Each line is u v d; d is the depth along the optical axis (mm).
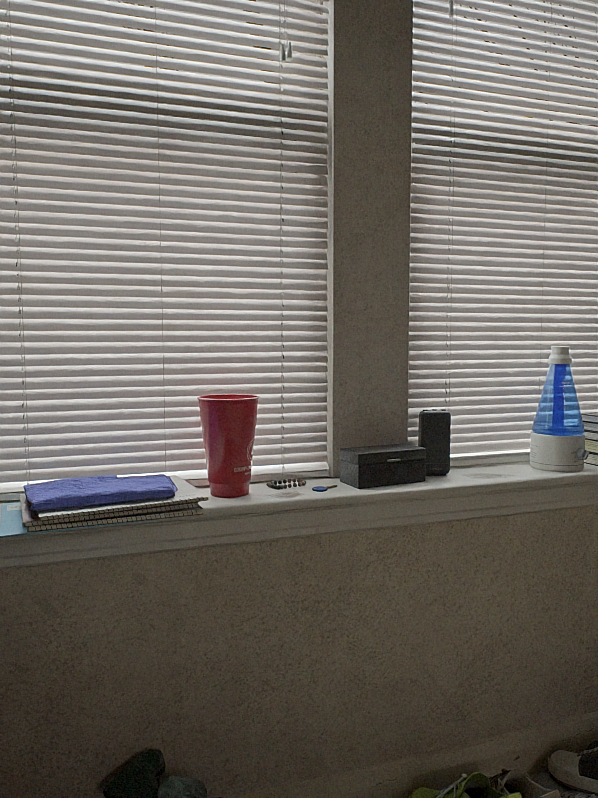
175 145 1180
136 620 1130
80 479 1125
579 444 1380
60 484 1093
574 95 1464
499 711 1409
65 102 1112
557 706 1462
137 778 1060
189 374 1223
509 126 1412
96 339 1163
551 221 1462
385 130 1296
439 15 1332
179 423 1227
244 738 1217
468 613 1359
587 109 1471
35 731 1090
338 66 1253
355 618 1272
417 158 1341
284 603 1219
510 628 1399
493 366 1445
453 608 1346
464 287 1407
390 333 1340
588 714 1489
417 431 1398
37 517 962
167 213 1186
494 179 1403
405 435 1372
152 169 1169
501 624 1390
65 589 1086
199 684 1178
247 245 1249
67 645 1095
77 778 1121
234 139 1215
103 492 1007
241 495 1166
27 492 1059
